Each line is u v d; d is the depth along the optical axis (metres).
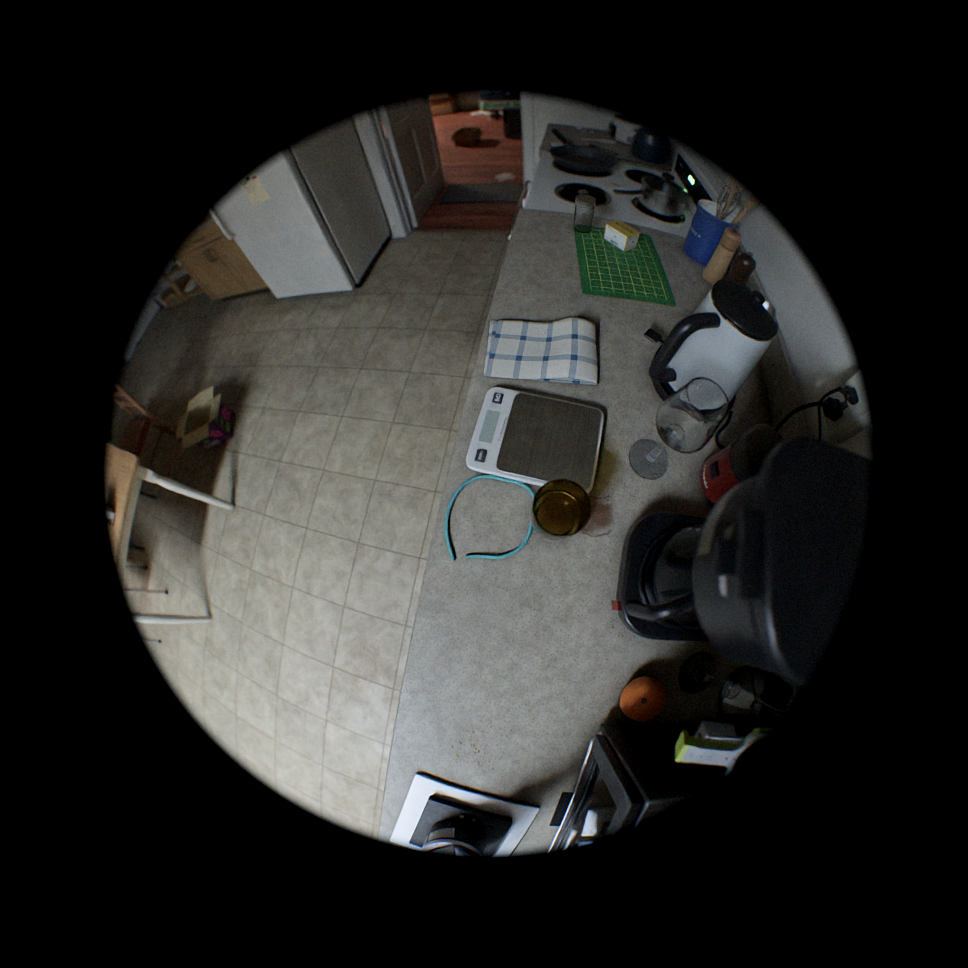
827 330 0.347
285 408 1.709
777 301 0.496
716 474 0.432
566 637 0.446
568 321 0.576
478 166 2.525
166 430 1.625
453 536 0.506
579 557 0.481
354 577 1.389
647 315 0.612
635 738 0.325
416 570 1.382
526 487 0.515
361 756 1.115
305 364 1.796
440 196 2.322
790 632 0.137
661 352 0.429
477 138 2.798
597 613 0.453
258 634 1.322
